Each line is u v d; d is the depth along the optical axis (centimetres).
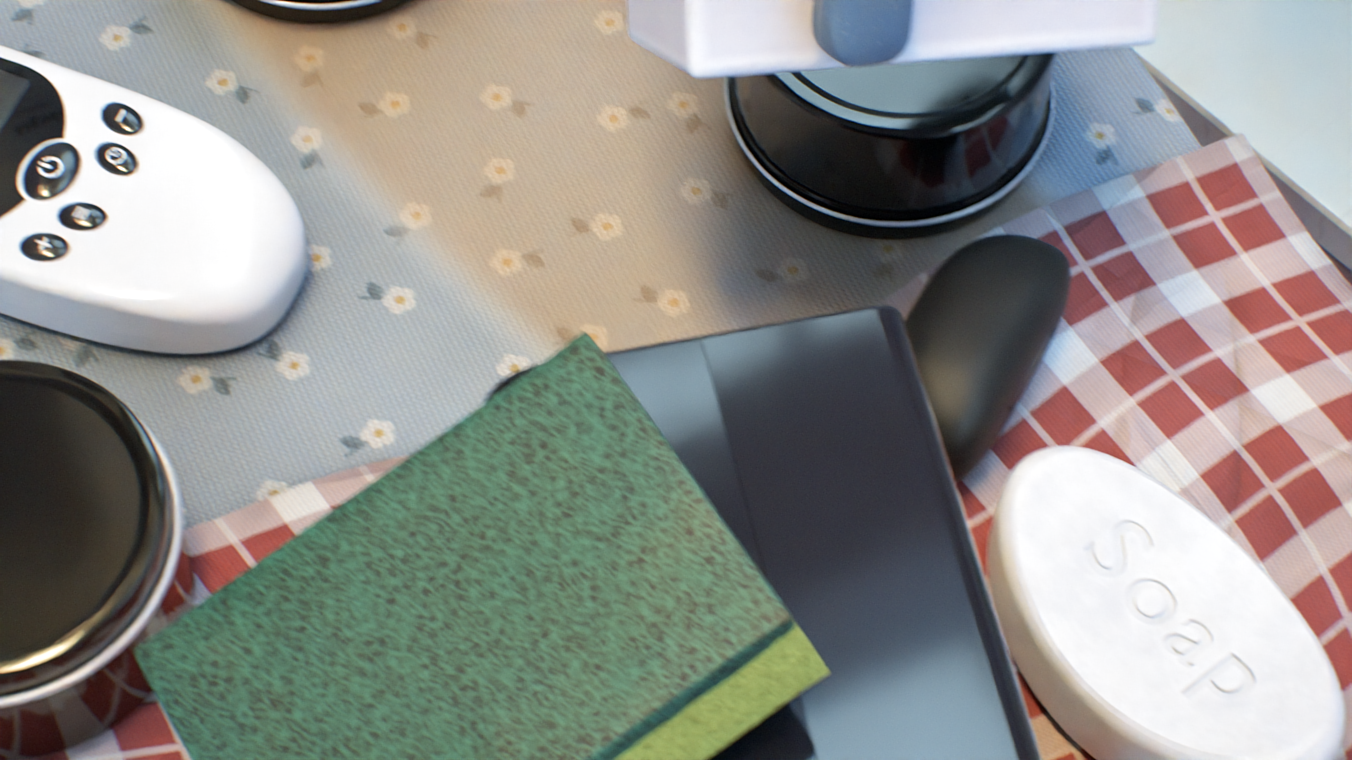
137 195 73.4
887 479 59.3
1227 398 73.9
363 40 78.8
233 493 71.8
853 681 57.0
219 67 78.2
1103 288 75.3
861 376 60.5
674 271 75.4
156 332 72.6
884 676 57.1
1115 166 77.4
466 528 55.1
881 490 59.2
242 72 78.2
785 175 75.4
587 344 56.0
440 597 54.7
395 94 77.9
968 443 70.1
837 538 58.6
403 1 79.1
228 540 70.9
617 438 55.0
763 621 52.9
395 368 73.7
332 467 72.3
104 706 67.0
